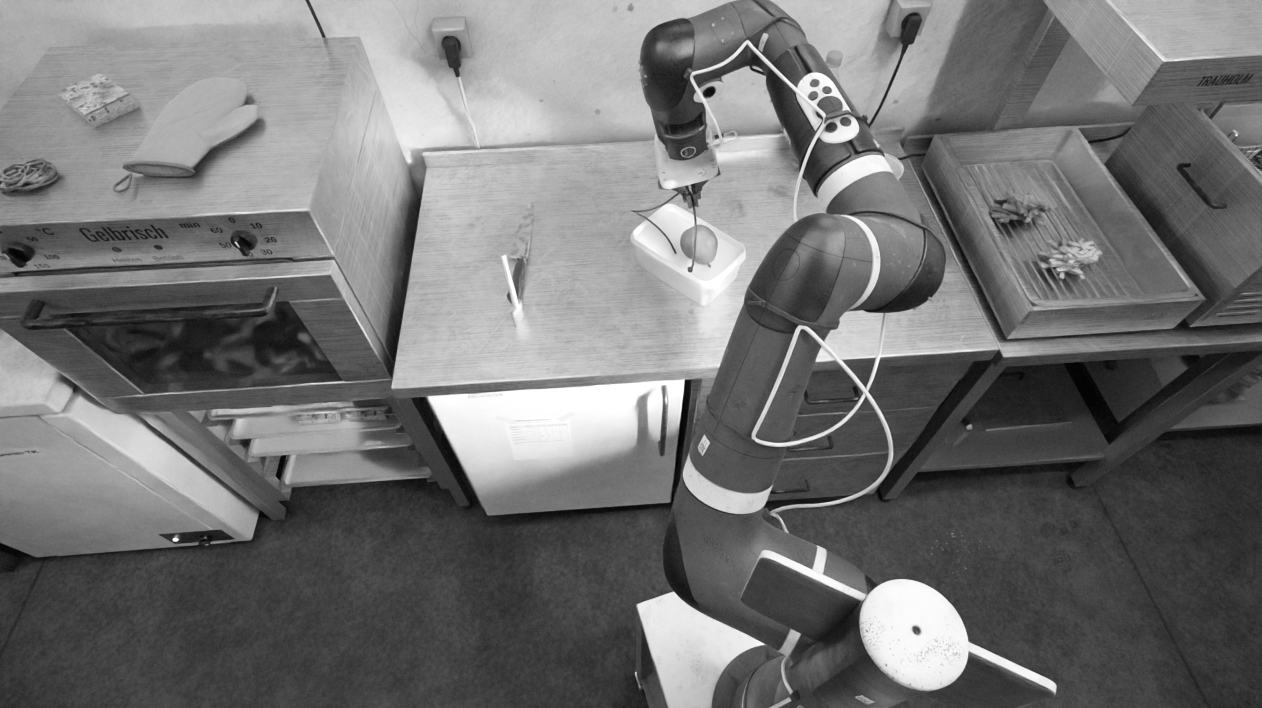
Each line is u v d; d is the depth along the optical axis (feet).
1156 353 4.436
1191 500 6.687
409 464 6.404
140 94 3.968
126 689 5.800
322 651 5.948
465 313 4.475
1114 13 3.364
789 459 5.599
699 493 2.494
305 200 3.428
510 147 5.385
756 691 2.920
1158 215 4.567
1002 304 4.397
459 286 4.615
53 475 5.018
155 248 3.529
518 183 5.229
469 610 6.132
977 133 5.107
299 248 3.607
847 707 2.070
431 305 4.519
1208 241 4.214
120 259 3.585
